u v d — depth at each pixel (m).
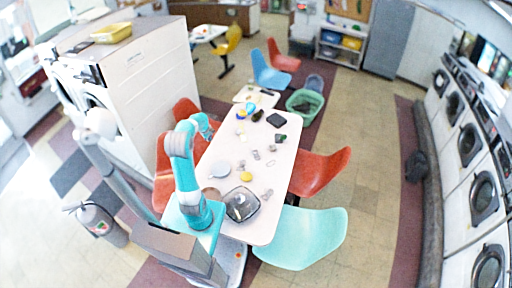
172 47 1.609
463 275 0.783
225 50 3.450
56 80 1.819
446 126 1.875
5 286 1.038
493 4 1.683
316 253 1.169
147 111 1.628
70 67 1.287
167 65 1.643
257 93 2.486
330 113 2.912
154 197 1.588
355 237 1.714
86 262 1.557
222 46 3.530
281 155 1.482
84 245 1.678
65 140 2.759
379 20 2.901
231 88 3.391
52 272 1.397
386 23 2.860
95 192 2.120
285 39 4.910
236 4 4.379
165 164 1.719
